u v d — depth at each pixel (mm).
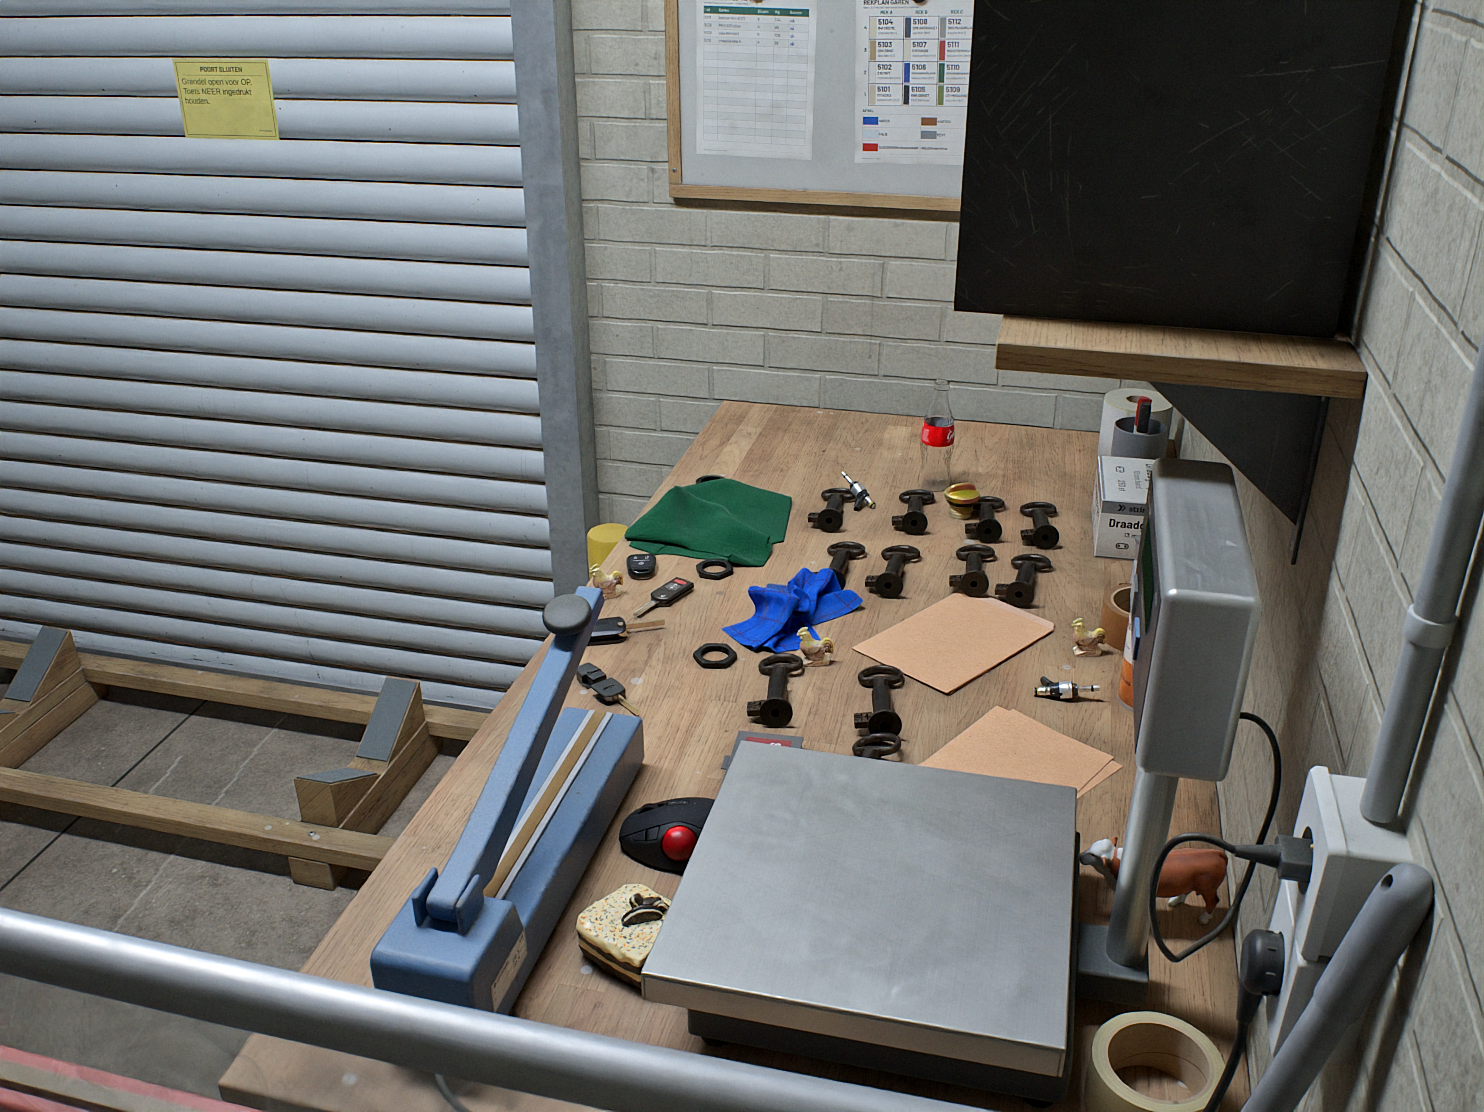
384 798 2674
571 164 2356
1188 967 1128
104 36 2456
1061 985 983
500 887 1127
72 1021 2206
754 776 1221
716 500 1964
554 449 2581
